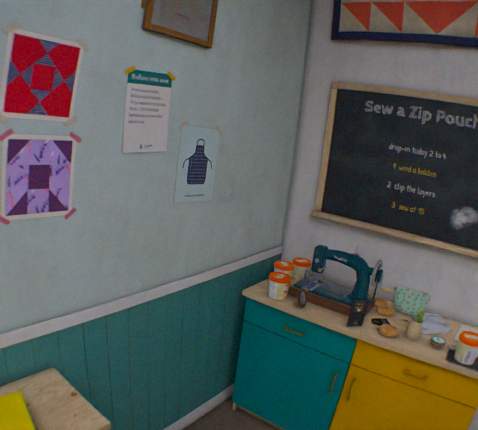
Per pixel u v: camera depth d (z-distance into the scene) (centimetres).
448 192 173.0
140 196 137.8
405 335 158.2
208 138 160.5
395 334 155.5
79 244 120.0
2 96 86.2
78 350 125.8
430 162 177.0
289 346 183.5
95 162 118.3
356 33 187.2
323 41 204.2
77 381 127.3
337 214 212.3
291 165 225.1
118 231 132.9
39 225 105.9
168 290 159.7
